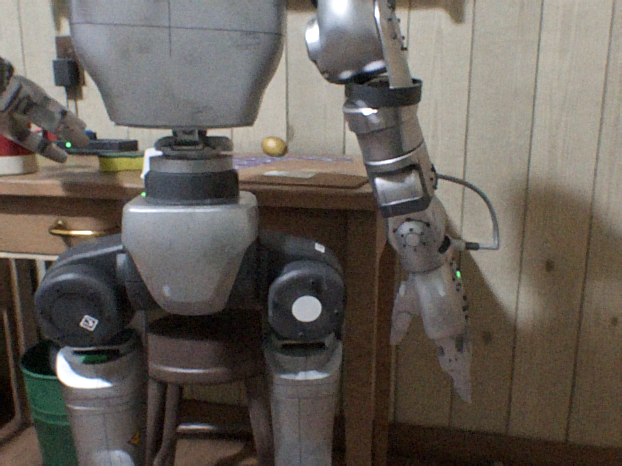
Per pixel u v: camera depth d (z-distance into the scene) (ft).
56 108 2.763
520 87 3.875
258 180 2.630
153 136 4.489
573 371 4.232
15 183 2.701
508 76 3.876
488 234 4.130
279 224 2.598
